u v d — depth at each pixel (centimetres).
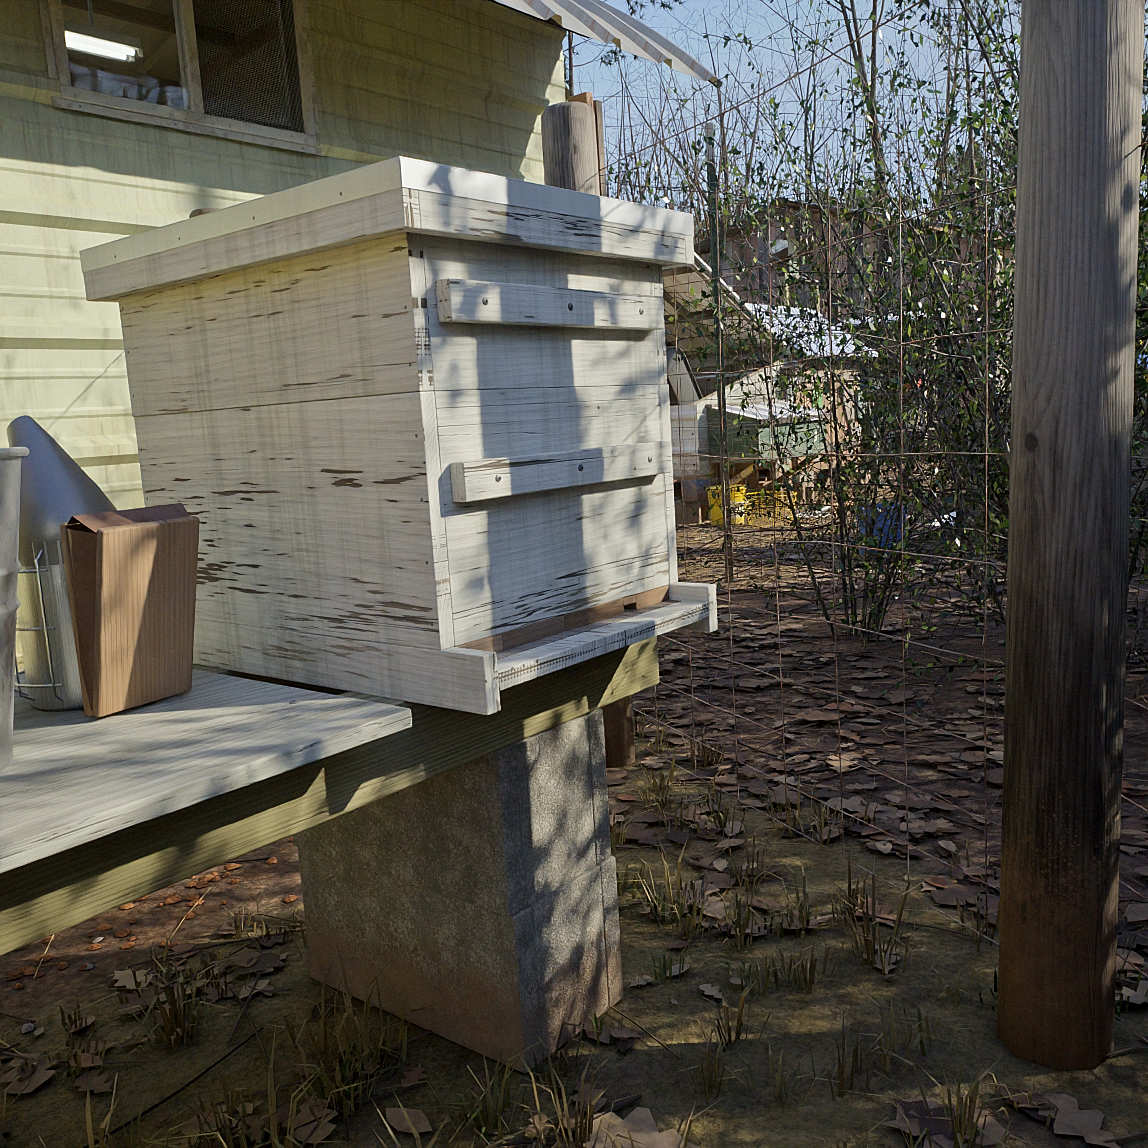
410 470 100.2
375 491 103.8
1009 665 118.3
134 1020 139.9
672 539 131.7
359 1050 126.0
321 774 98.3
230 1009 141.1
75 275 276.8
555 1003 126.4
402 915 132.4
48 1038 137.0
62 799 77.3
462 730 112.5
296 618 115.0
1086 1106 112.0
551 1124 114.4
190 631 104.2
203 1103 121.8
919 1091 116.3
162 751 87.7
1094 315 107.2
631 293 123.0
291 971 150.1
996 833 181.9
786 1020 131.1
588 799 130.1
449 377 100.7
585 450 114.4
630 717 229.3
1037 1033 119.1
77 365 278.4
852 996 135.4
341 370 104.1
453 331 100.9
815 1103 115.1
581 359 116.3
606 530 121.0
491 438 105.6
